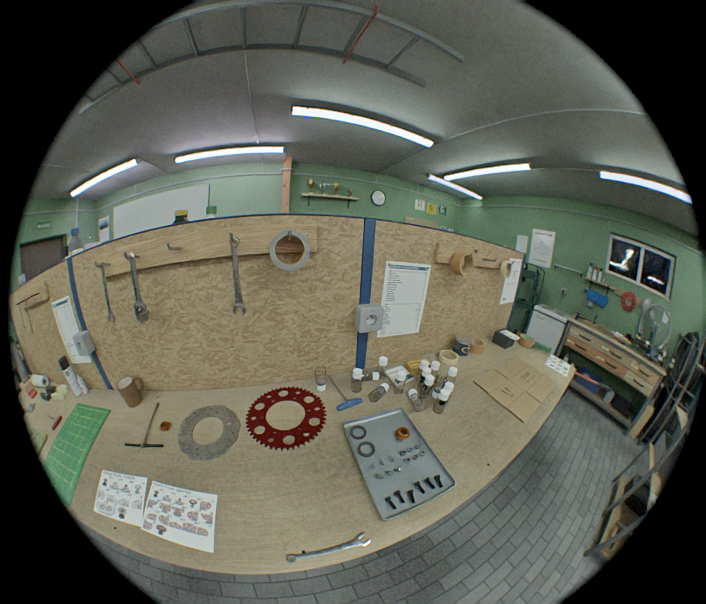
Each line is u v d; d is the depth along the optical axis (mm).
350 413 575
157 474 229
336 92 913
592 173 755
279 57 469
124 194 1349
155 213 784
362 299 685
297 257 558
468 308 938
